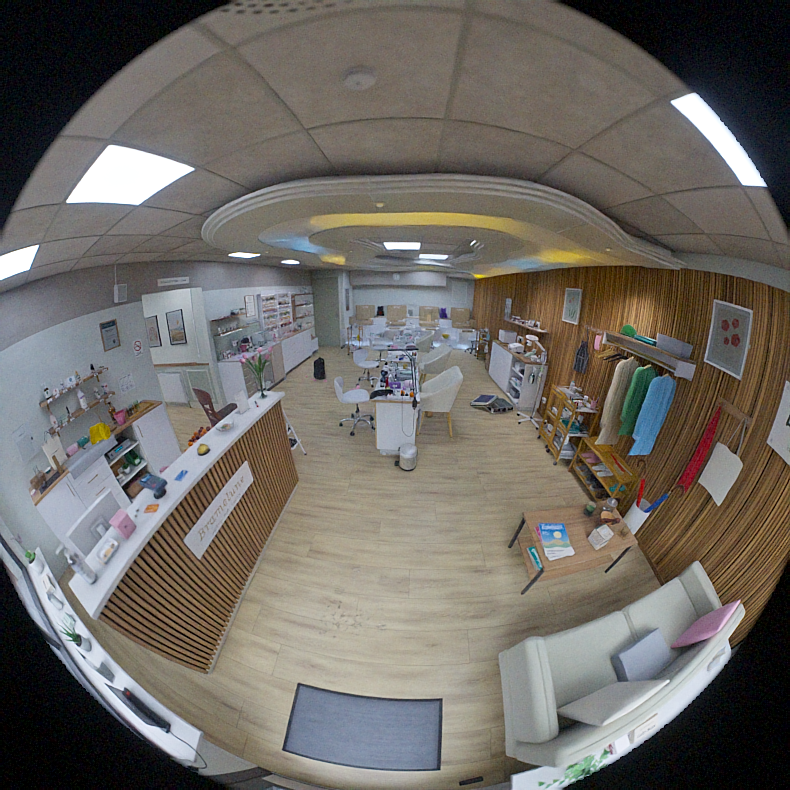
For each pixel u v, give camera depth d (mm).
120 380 1768
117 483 1413
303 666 864
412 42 193
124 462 1675
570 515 1467
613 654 477
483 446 3117
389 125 656
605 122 296
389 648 1043
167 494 823
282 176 1037
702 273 781
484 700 649
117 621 268
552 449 2789
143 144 276
